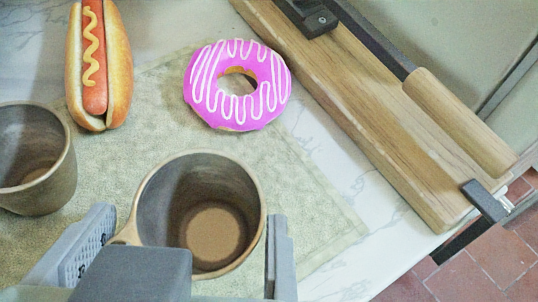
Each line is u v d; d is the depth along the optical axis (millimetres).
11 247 360
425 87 387
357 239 393
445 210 392
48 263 203
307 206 405
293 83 482
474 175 413
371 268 386
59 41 477
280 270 211
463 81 509
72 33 426
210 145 427
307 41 478
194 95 414
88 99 374
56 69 458
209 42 492
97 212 251
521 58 455
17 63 457
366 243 397
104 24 444
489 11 445
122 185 397
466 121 371
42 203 343
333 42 481
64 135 368
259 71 441
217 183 317
